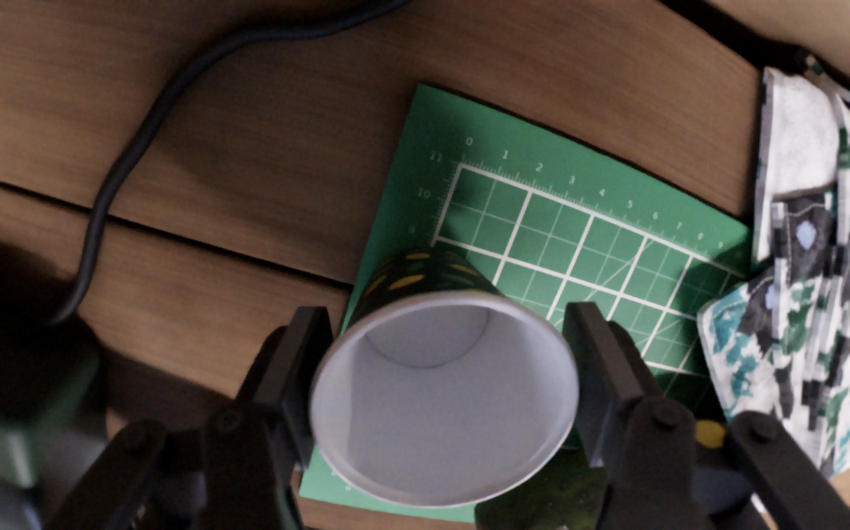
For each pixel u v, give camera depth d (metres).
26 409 0.100
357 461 0.101
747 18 0.169
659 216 0.150
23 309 0.138
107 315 0.144
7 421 0.093
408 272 0.111
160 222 0.135
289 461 0.082
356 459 0.102
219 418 0.070
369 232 0.145
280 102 0.127
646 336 0.169
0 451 0.093
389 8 0.115
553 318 0.160
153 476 0.062
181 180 0.131
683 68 0.136
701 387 0.184
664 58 0.134
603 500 0.075
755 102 0.142
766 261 0.154
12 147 0.116
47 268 0.134
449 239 0.145
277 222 0.140
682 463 0.060
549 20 0.126
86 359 0.135
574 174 0.141
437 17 0.123
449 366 0.151
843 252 0.142
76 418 0.128
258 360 0.094
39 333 0.125
